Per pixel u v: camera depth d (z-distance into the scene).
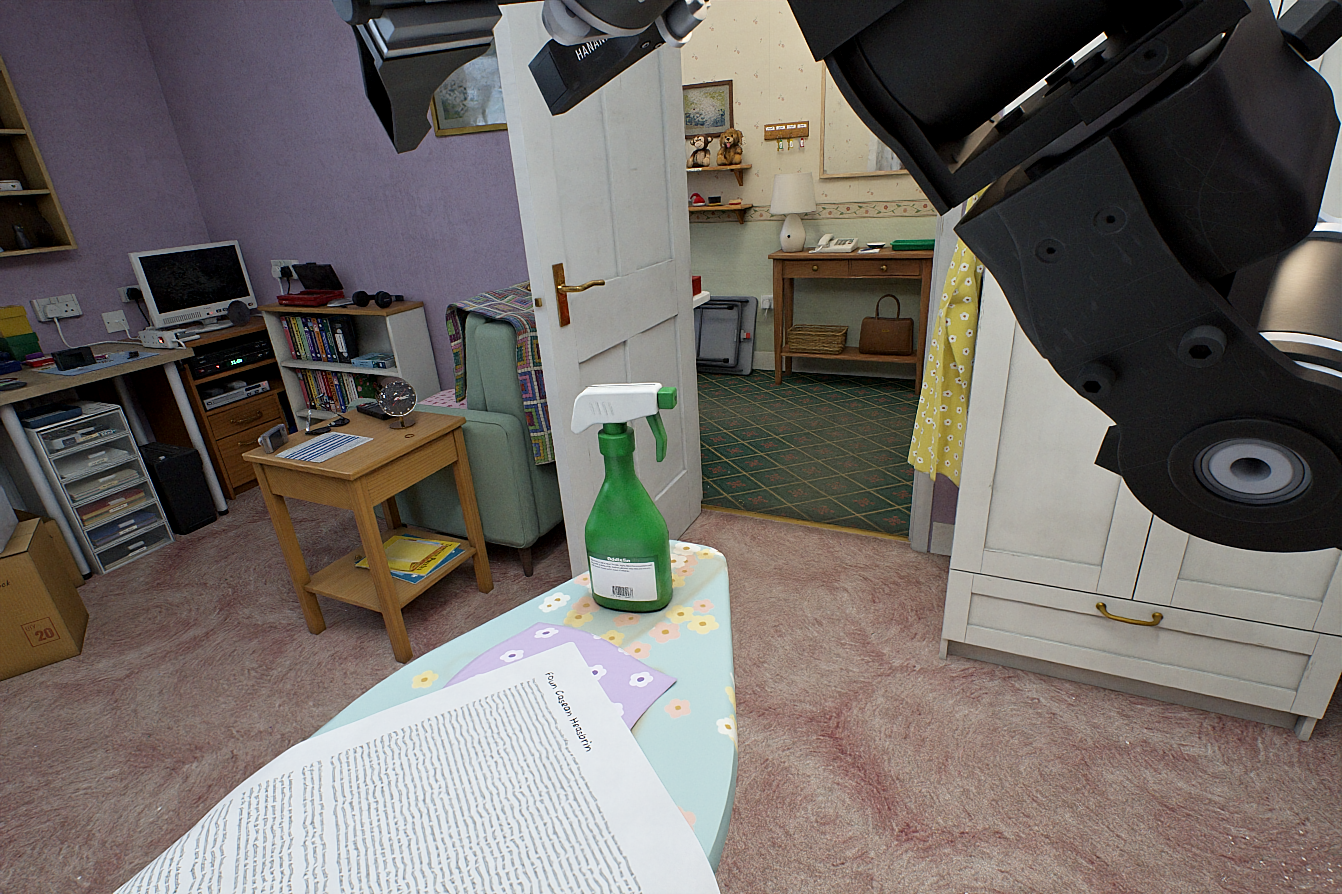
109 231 2.939
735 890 1.287
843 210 3.894
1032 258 0.171
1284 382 0.155
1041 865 1.295
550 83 0.327
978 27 0.160
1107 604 1.568
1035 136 0.169
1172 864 1.281
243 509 2.987
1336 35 0.169
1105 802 1.409
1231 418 0.166
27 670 2.026
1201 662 1.537
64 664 2.053
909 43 0.169
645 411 0.580
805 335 3.985
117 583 2.472
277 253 3.147
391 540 2.250
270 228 3.102
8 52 2.584
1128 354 0.172
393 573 2.067
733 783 0.483
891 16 0.169
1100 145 0.147
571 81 0.319
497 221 2.561
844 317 4.128
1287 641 1.437
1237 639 1.478
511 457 2.095
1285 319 0.169
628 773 0.482
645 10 0.224
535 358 2.084
